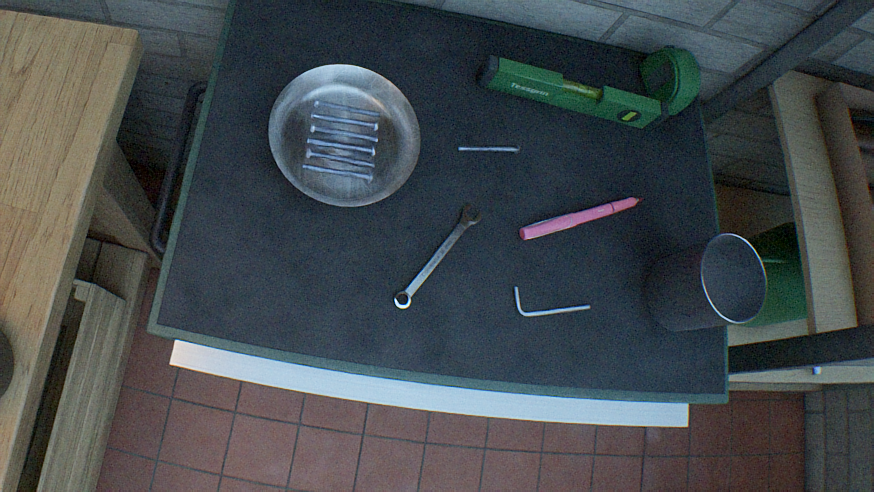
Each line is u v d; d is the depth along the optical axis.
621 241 0.497
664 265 0.457
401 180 0.507
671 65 0.525
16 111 0.547
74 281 0.853
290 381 0.495
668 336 0.448
